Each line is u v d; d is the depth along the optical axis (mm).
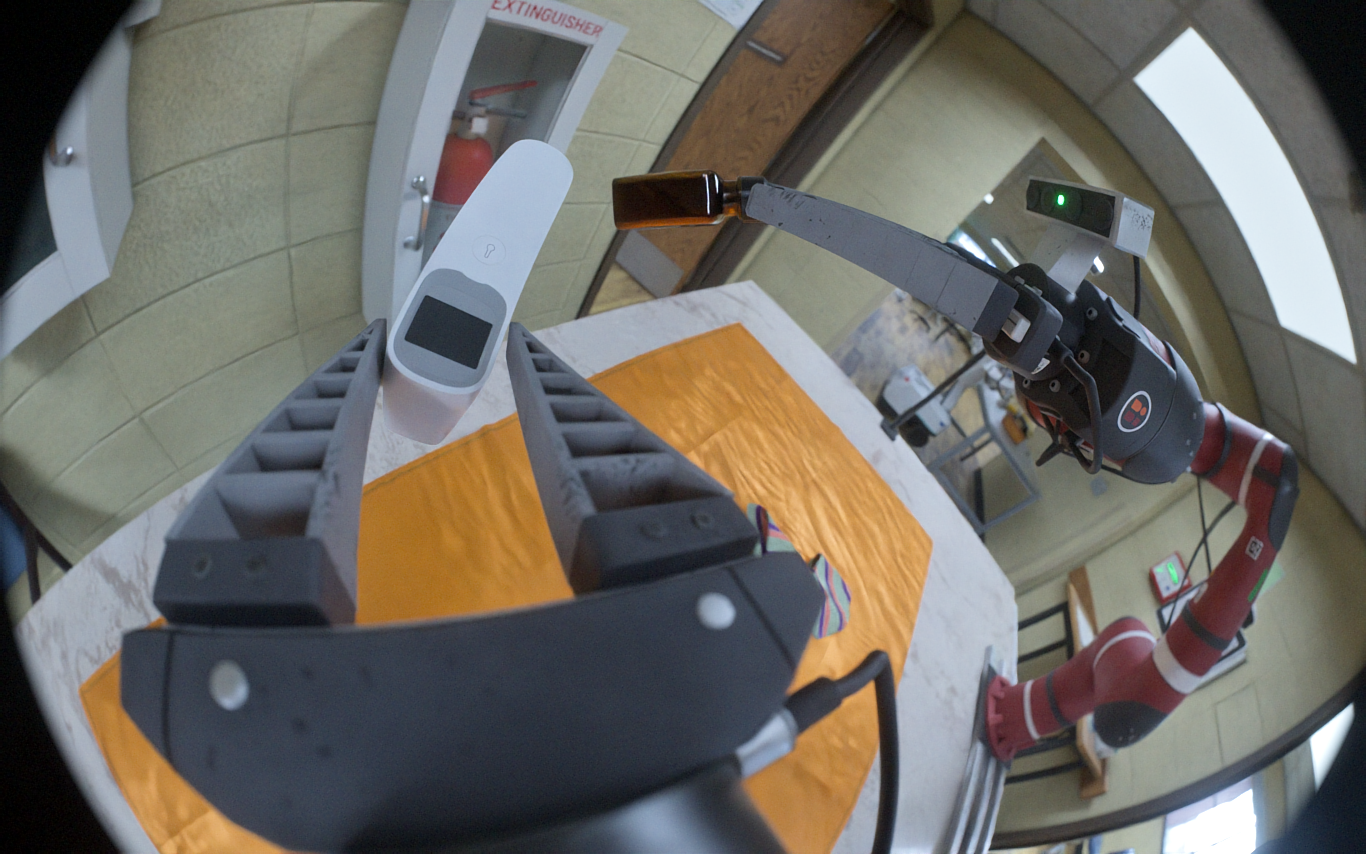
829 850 325
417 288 109
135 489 251
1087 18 396
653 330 741
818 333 2216
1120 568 1406
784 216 152
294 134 270
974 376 2809
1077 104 894
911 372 3187
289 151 283
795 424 809
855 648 553
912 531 831
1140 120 596
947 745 518
